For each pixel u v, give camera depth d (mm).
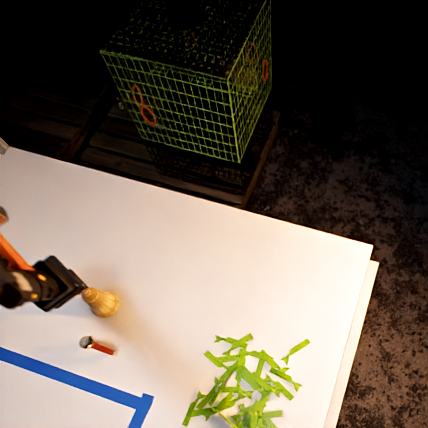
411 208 1526
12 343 586
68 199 676
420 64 1799
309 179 1578
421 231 1489
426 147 1630
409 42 1846
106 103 1651
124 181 688
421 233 1486
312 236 646
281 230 651
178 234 650
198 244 643
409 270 1432
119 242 645
